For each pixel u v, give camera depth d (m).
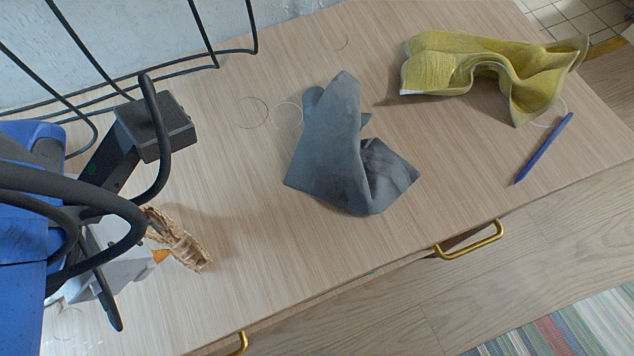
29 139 0.253
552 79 0.476
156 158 0.272
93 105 0.509
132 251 0.309
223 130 0.494
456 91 0.488
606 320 1.116
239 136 0.491
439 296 1.144
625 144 0.484
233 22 0.550
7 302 0.153
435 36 0.516
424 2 0.580
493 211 0.450
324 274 0.422
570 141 0.486
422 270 1.173
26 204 0.123
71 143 0.487
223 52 0.538
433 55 0.504
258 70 0.532
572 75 0.526
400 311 1.127
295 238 0.438
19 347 0.159
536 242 1.207
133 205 0.145
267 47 0.547
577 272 1.171
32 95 0.524
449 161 0.476
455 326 1.112
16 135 0.259
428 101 0.511
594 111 0.503
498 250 1.197
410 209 0.451
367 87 0.520
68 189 0.110
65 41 0.473
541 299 1.141
